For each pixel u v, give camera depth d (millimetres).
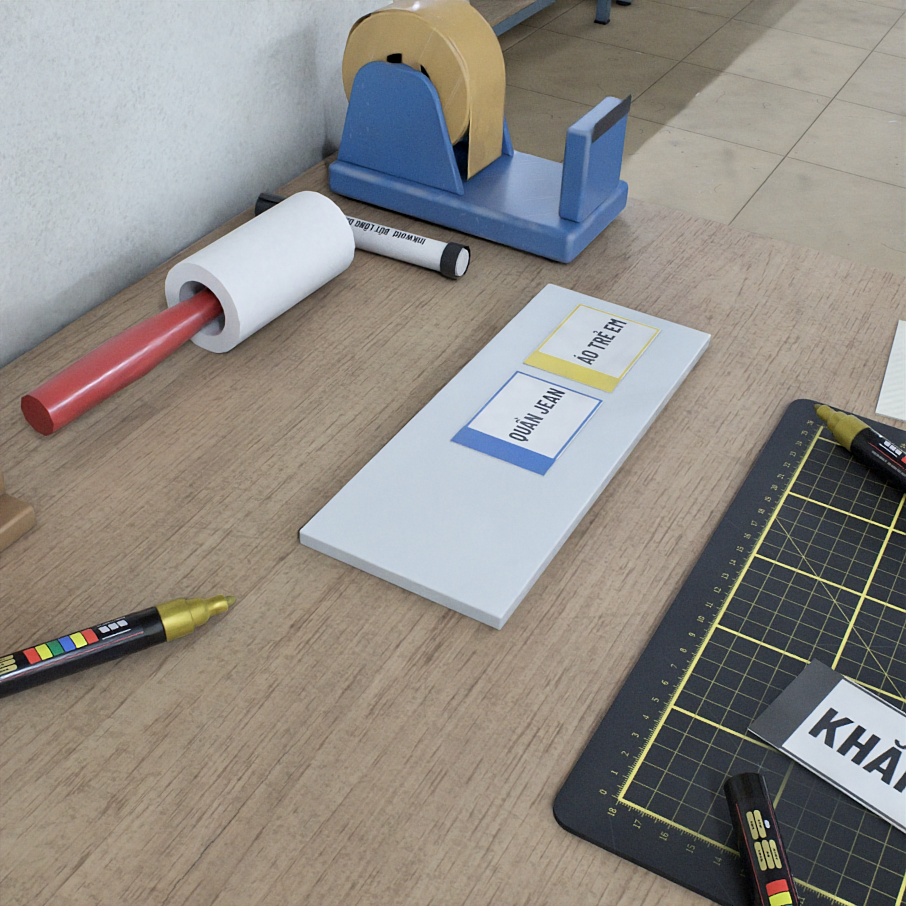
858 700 479
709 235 783
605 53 3138
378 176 777
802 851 425
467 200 755
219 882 410
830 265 759
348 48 758
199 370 644
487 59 745
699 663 492
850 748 460
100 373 581
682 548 550
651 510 570
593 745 458
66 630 497
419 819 433
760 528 558
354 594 520
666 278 738
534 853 424
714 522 565
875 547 551
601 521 563
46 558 529
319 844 424
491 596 511
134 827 426
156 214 717
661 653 496
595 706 477
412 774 449
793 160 2678
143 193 701
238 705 470
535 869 419
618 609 519
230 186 772
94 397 579
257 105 769
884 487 585
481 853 423
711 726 467
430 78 740
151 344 604
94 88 638
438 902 408
